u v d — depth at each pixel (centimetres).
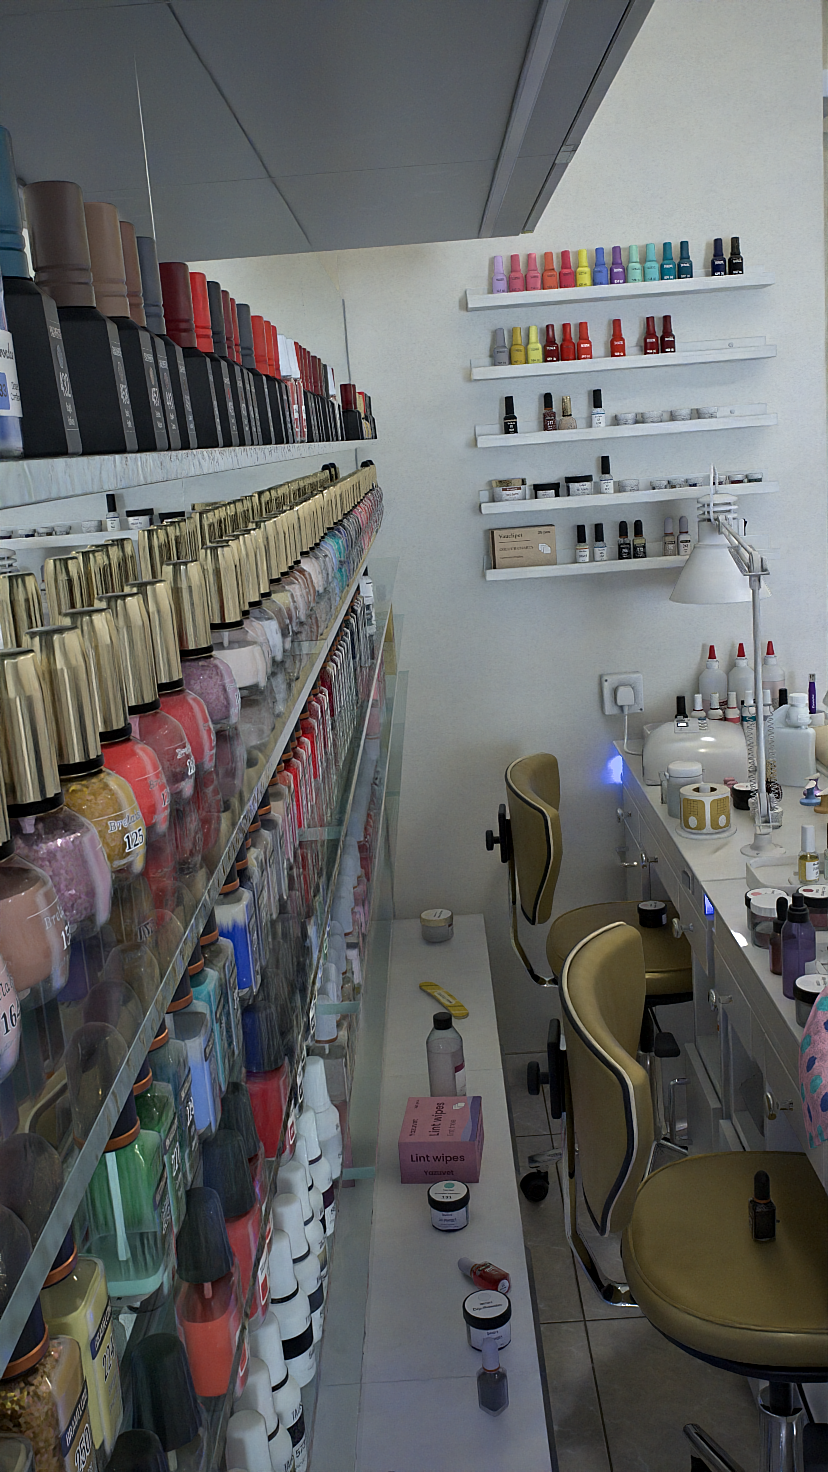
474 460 272.2
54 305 34.4
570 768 286.0
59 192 39.6
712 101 257.6
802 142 259.1
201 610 56.3
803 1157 167.4
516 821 231.4
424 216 174.1
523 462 272.3
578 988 146.6
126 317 45.3
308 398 108.2
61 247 39.9
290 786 80.8
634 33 99.8
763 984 158.0
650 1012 238.8
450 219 178.2
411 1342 154.8
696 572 243.6
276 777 76.3
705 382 268.8
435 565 276.8
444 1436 139.9
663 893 265.1
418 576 277.3
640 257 263.7
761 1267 145.2
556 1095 149.6
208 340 62.7
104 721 40.5
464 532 275.4
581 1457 191.2
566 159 145.1
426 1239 174.4
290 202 156.8
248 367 77.3
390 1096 213.1
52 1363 29.0
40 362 33.2
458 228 186.5
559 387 269.1
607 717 283.6
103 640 40.2
